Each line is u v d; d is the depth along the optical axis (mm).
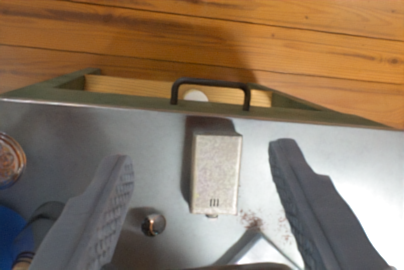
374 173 413
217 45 1131
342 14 1159
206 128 376
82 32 1073
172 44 1113
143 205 386
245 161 390
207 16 1108
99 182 132
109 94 471
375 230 429
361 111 1239
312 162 400
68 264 94
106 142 366
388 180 417
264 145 388
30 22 1049
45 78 1087
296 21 1145
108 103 400
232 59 1146
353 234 92
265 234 412
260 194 400
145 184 381
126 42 1095
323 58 1182
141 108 372
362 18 1170
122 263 397
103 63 1099
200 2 1097
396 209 426
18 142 355
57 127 357
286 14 1137
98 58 1094
